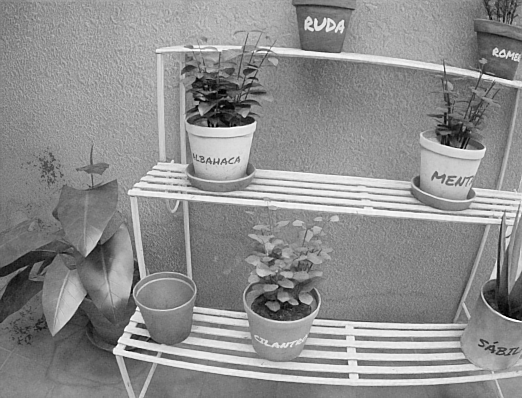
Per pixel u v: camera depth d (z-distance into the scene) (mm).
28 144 1074
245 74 659
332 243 1101
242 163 720
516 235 636
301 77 927
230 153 690
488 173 969
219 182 695
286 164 1021
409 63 720
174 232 1140
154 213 1121
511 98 878
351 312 1195
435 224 1046
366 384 616
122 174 1081
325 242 1102
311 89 937
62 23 912
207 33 904
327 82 926
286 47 901
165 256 1179
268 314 646
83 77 974
